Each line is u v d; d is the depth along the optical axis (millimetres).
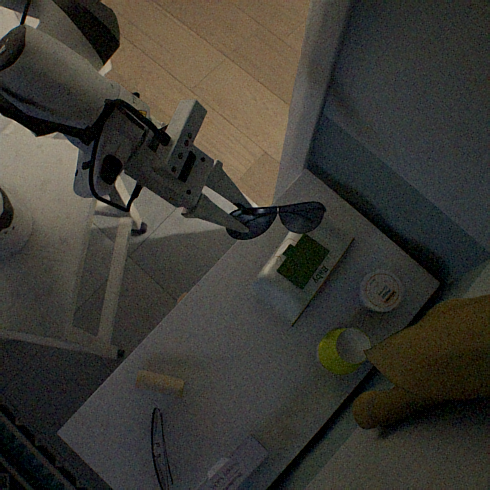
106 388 1038
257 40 2155
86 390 1830
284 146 1188
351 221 1124
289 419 1031
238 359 1056
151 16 2176
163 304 1904
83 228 1292
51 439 1789
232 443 1019
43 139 1345
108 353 1680
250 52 2141
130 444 1015
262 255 1104
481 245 930
